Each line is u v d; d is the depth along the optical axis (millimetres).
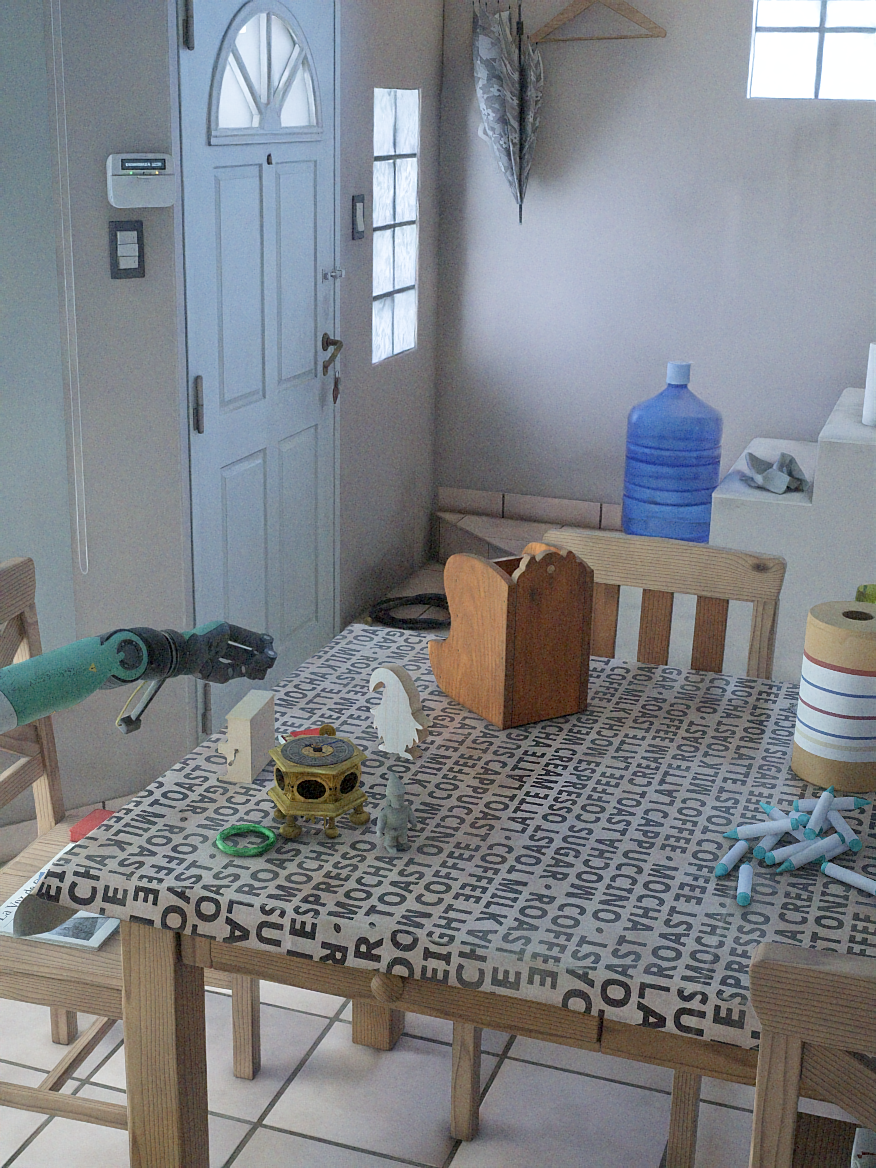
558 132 4766
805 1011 1432
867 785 2120
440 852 1927
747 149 4596
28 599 2596
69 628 3404
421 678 2503
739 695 2461
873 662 2056
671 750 2246
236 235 3635
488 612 2290
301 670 2519
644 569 2627
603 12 4623
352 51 4154
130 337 3356
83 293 3268
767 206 4622
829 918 1790
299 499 4171
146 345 3383
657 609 2643
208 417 3608
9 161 3065
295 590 4218
